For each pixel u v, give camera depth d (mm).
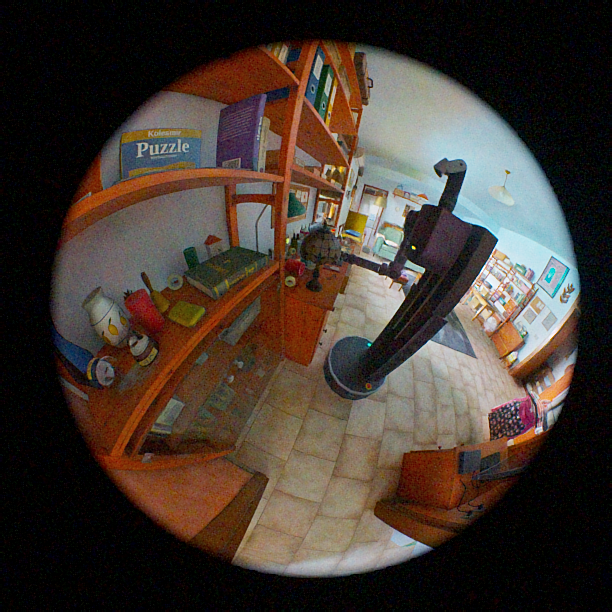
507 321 1503
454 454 318
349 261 814
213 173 154
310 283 750
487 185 874
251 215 647
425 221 349
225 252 478
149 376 158
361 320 1719
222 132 191
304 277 834
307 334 876
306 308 735
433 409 945
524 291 1043
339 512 361
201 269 376
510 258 1538
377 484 513
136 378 140
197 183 191
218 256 450
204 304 327
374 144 1762
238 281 403
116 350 147
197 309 279
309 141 518
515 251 1332
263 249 890
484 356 1512
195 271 364
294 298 724
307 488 500
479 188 1153
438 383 1160
